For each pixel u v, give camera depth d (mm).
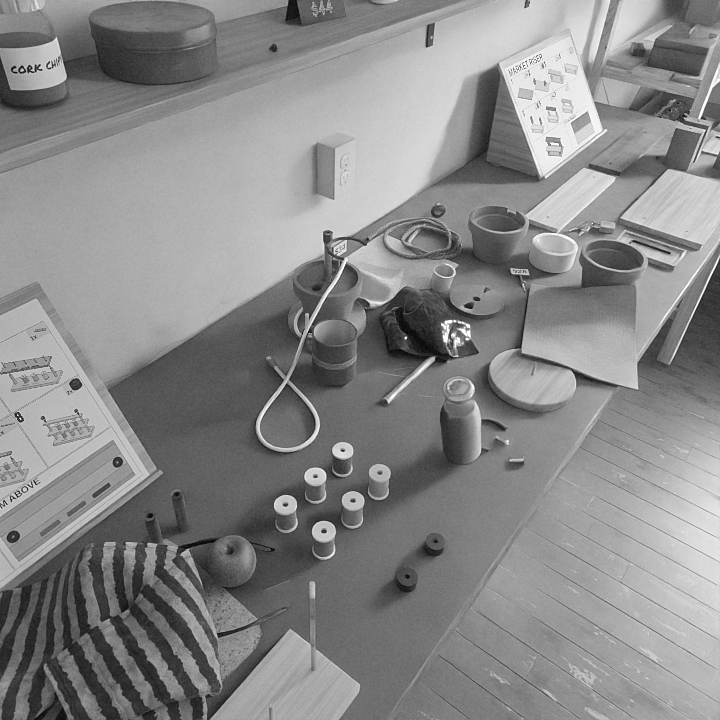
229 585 858
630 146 2032
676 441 2301
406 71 1522
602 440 2290
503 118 1848
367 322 1332
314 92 1298
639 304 1416
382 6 1168
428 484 1024
